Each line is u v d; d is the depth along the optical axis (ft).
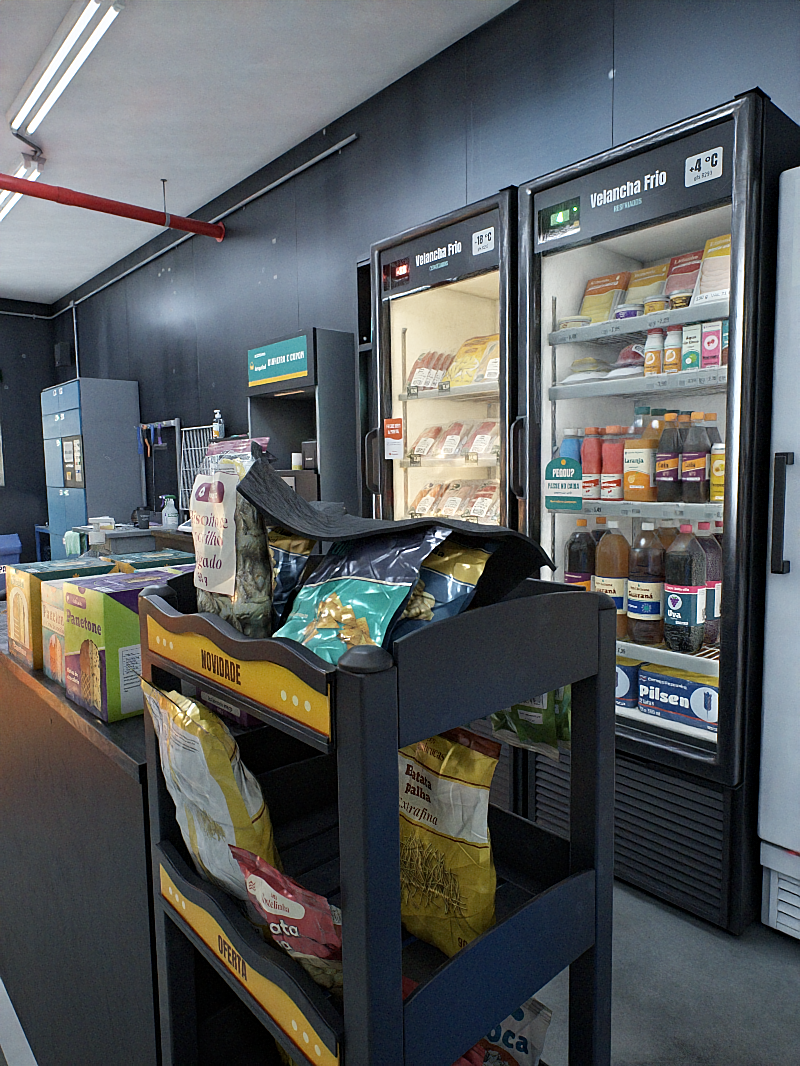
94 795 3.200
